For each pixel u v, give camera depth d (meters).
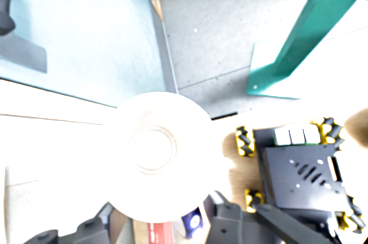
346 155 0.277
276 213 0.080
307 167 0.211
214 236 0.059
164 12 1.402
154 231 0.358
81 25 0.462
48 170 0.290
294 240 0.062
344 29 0.930
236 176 0.331
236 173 0.332
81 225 0.081
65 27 0.408
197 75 1.208
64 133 0.334
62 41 0.388
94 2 0.549
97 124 0.422
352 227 0.216
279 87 0.990
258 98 1.036
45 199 0.275
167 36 1.355
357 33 0.906
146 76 0.792
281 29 1.047
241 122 0.343
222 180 0.340
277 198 0.218
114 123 0.108
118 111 0.106
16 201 0.241
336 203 0.196
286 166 0.219
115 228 0.098
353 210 0.221
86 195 0.344
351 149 0.276
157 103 0.127
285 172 0.219
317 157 0.209
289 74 0.953
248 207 0.264
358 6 0.920
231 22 1.174
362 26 0.902
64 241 0.077
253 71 1.058
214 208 0.096
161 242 0.349
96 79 0.462
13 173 0.246
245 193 0.291
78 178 0.337
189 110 0.128
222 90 1.125
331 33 0.949
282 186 0.217
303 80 0.952
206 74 1.184
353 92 0.286
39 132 0.292
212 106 1.134
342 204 0.194
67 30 0.411
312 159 0.210
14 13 0.305
